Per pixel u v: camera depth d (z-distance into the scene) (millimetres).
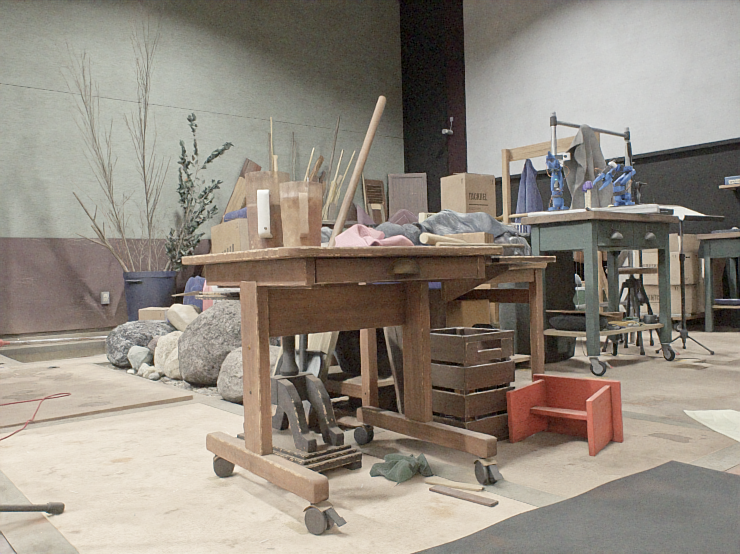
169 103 7017
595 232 3467
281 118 7871
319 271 1493
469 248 1722
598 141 4732
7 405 3073
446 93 8533
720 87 5908
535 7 7404
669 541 1366
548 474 1852
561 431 2289
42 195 6237
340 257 1586
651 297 5732
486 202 5726
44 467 2069
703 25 6006
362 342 2517
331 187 7718
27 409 2958
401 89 9060
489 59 7932
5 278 6024
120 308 6660
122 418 2765
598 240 3484
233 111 7481
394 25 8995
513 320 3804
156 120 6927
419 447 2175
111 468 2037
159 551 1407
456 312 3217
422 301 1972
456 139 8353
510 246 1908
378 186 8738
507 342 2253
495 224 2991
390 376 2733
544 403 2308
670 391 3001
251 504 1680
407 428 2030
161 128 6960
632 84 6546
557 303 4027
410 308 2009
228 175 7433
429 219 3044
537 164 7442
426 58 8796
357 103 8584
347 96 8485
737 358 3962
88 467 2055
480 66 8043
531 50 7462
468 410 2139
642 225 3760
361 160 2773
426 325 1980
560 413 2176
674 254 5525
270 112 7779
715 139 5953
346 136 8467
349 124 8499
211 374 3531
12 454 2238
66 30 6387
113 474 1974
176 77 7068
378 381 2622
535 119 7446
